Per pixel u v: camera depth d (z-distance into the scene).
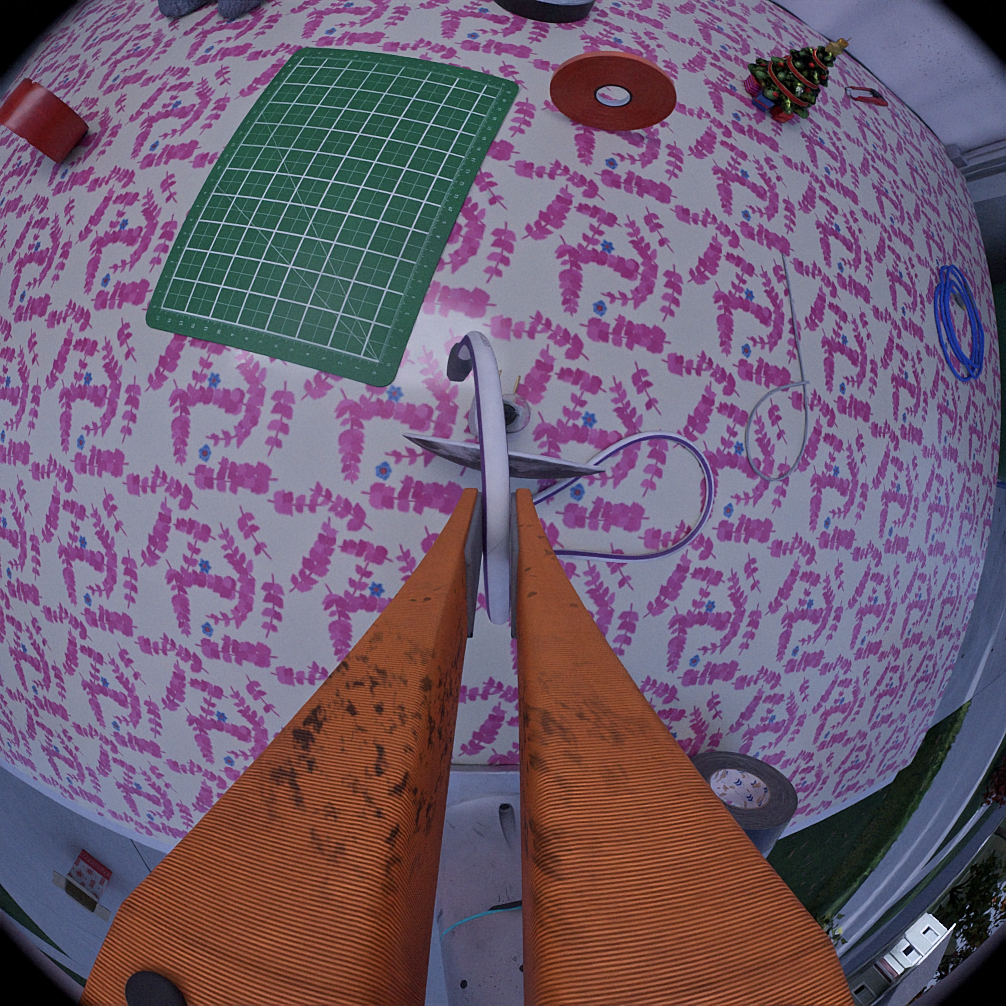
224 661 0.310
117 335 0.256
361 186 0.274
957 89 0.217
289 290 0.279
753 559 0.378
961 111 0.261
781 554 0.384
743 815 0.300
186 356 0.273
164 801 0.314
